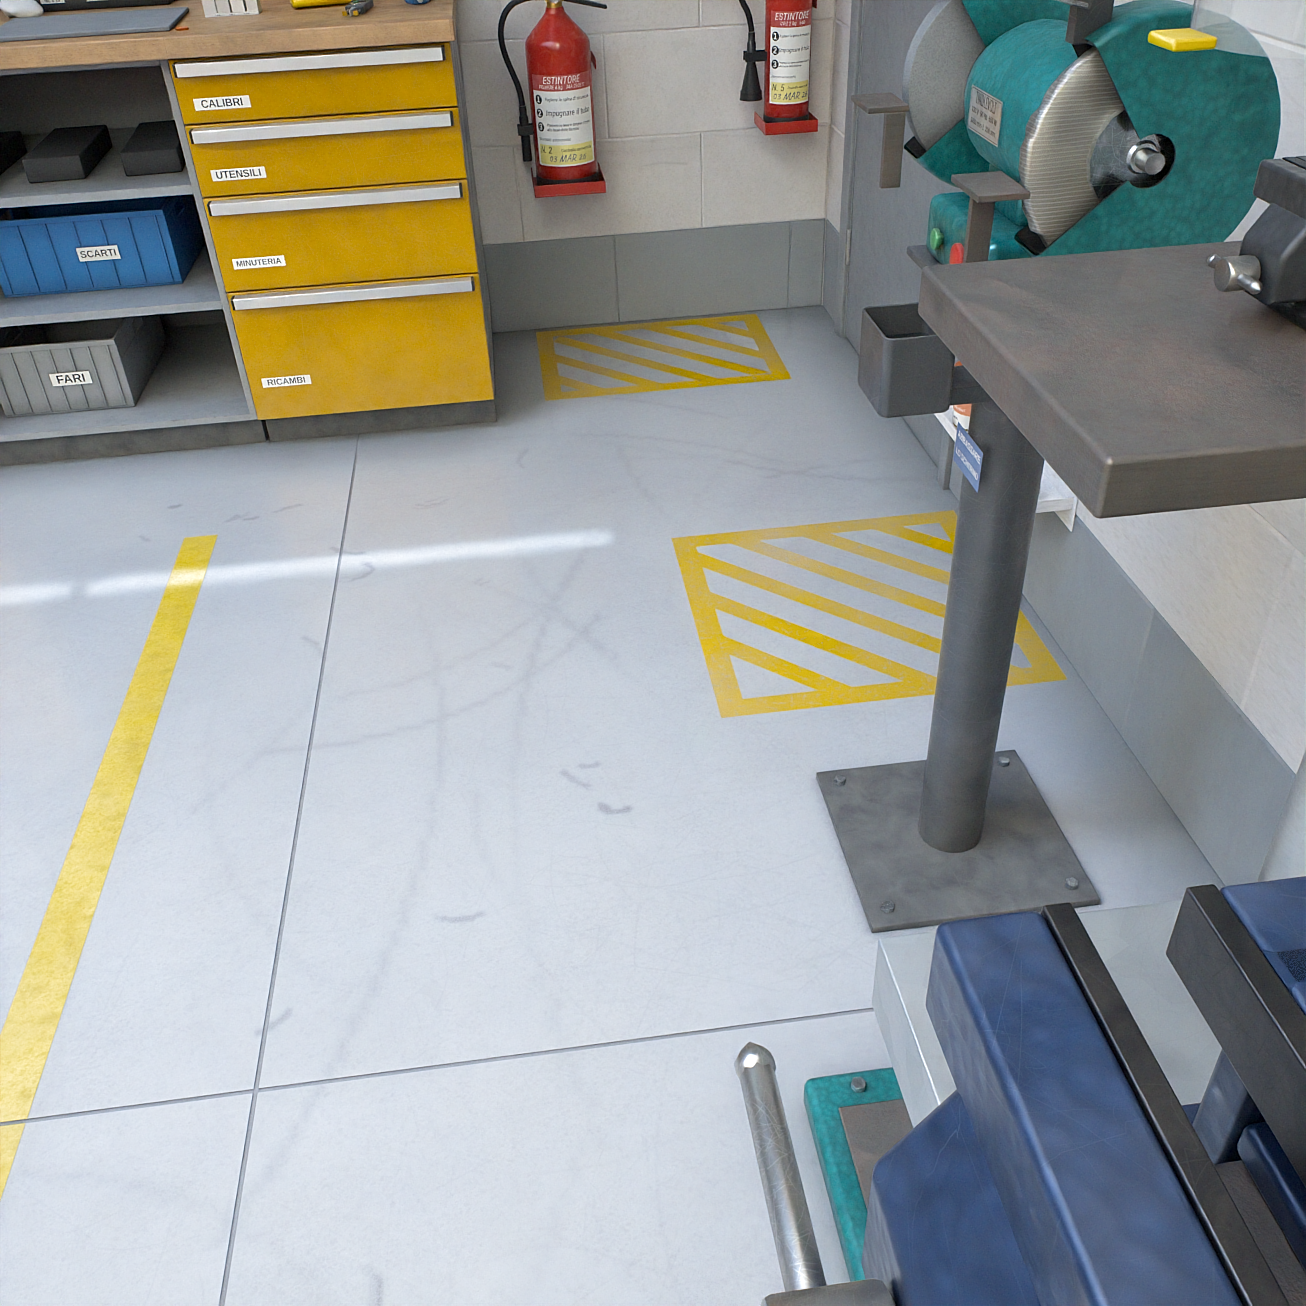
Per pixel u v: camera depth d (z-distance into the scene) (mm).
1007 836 1747
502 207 3260
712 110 3184
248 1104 1451
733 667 2123
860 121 2973
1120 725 1928
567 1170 1366
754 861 1743
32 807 1896
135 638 2268
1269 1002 278
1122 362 685
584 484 2695
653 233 3352
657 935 1638
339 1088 1464
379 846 1797
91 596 2394
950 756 1626
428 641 2223
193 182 2531
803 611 2255
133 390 2896
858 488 2632
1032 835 1747
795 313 3494
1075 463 626
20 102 2963
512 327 3457
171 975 1614
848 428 2873
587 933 1646
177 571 2458
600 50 3066
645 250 3376
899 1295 296
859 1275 1216
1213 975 298
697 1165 1365
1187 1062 420
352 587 2384
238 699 2102
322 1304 1256
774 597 2297
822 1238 1292
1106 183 1042
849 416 2926
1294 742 1473
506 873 1742
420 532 2550
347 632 2257
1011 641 1525
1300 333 709
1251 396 643
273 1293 1267
